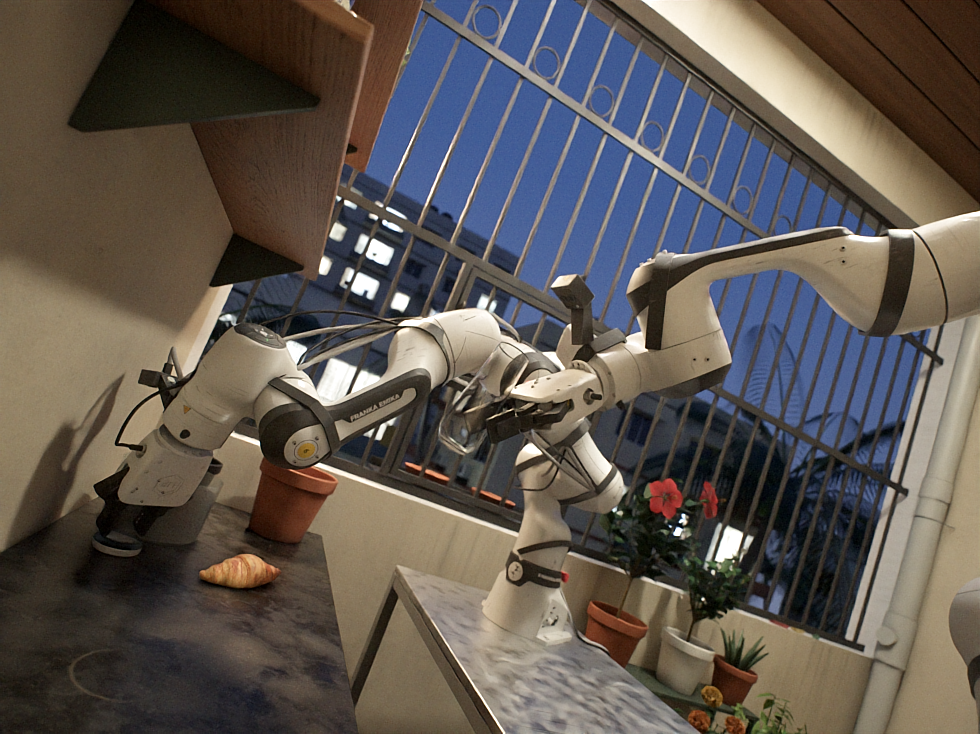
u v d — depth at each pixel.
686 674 1.476
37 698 0.419
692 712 1.267
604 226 1.630
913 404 2.234
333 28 0.370
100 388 0.726
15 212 0.391
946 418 2.005
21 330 0.468
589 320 0.702
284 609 0.775
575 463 1.018
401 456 1.411
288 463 0.694
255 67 0.447
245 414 0.747
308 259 1.070
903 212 1.995
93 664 0.488
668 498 1.362
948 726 1.716
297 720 0.527
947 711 1.736
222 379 0.684
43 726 0.394
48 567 0.626
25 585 0.570
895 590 1.942
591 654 1.103
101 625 0.554
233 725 0.483
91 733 0.407
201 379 0.690
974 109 1.776
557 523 1.099
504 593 1.081
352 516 1.310
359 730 1.320
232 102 0.442
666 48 1.695
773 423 1.862
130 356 0.794
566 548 1.100
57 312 0.519
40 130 0.379
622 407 0.708
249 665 0.592
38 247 0.440
